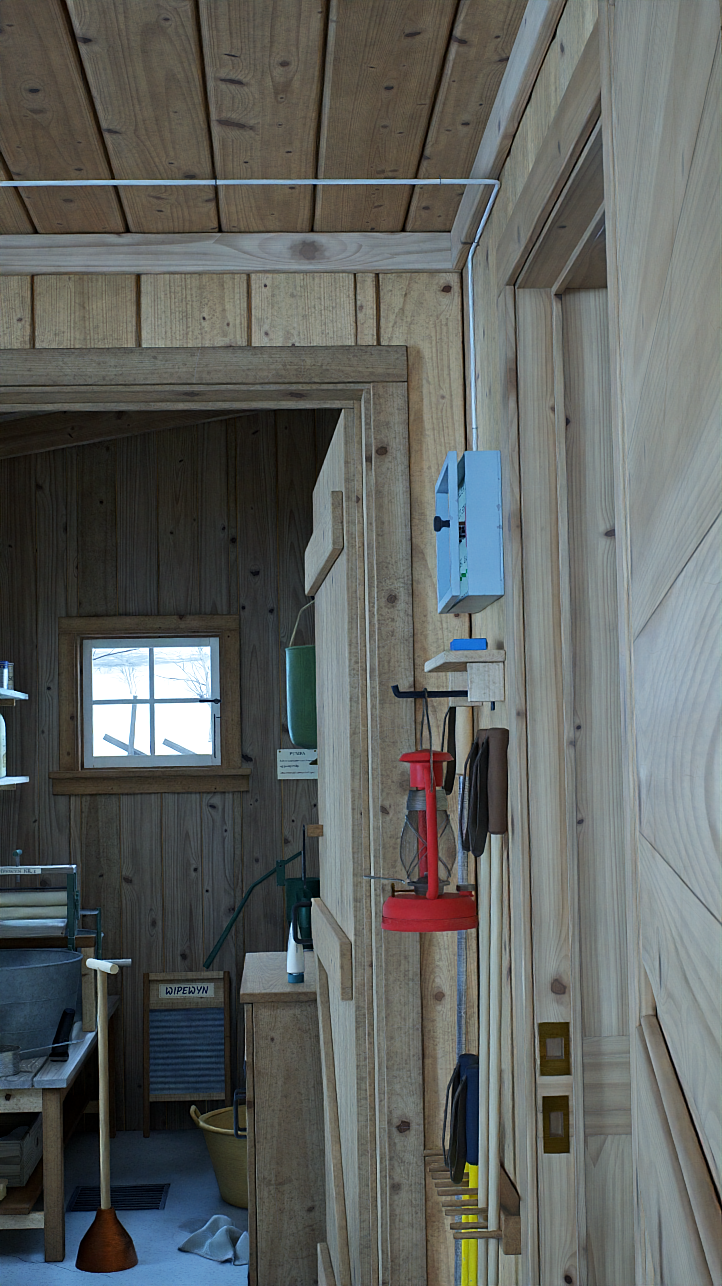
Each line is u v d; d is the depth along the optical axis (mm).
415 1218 2552
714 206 415
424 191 2459
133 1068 5946
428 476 2641
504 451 2119
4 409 2696
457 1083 2412
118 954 5969
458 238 2536
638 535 863
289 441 6116
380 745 2594
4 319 2621
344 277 2654
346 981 2741
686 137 491
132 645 6119
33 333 2633
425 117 2167
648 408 736
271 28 1888
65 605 6034
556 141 1694
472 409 2507
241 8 1834
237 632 6045
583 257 1913
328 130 2206
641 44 699
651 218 671
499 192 2222
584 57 1535
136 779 5994
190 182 2164
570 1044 2024
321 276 2652
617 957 2034
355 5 1832
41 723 6004
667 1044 890
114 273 2624
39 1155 4910
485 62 1994
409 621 2609
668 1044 881
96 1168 5396
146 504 6074
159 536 6069
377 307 2664
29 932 5097
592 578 2061
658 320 648
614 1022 2029
